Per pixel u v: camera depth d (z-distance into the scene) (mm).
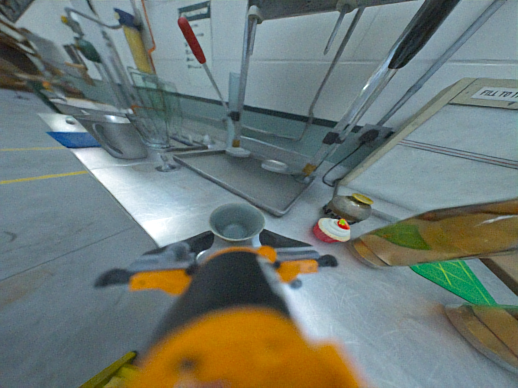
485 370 137
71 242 774
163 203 262
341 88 424
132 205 242
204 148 640
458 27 273
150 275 76
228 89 653
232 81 617
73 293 593
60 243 758
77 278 640
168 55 743
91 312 554
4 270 615
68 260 695
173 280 72
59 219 883
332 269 206
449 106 273
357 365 123
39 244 734
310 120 495
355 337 141
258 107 618
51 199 1009
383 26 320
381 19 316
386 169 394
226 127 808
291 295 164
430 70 309
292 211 324
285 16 278
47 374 423
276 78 510
